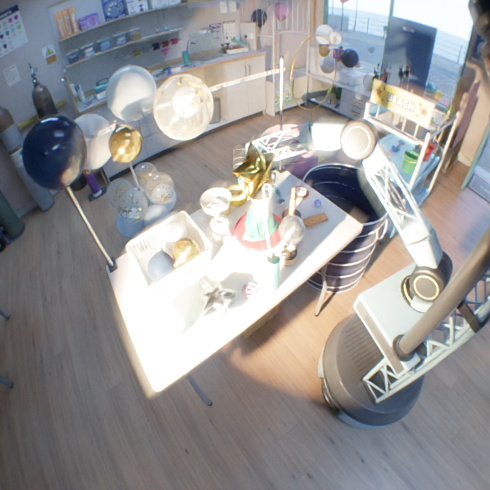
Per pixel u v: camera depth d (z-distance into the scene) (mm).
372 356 1160
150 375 757
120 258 1079
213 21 2895
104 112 2334
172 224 1011
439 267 684
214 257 1046
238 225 1131
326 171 1695
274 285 898
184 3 2377
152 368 772
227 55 3015
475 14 210
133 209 1655
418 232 683
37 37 1761
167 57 2871
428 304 737
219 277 983
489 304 427
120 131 683
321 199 1230
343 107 3493
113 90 718
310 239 1071
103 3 1896
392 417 994
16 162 2151
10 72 1764
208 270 1007
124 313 905
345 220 1129
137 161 2921
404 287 836
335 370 1150
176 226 1009
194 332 847
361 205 1761
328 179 1750
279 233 1023
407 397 1005
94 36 2168
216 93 3329
